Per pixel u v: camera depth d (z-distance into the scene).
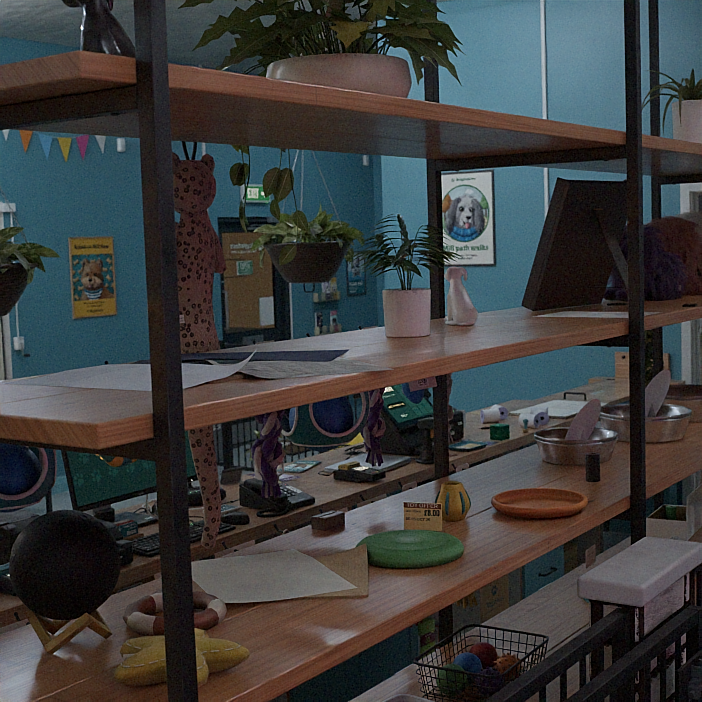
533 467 2.706
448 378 2.684
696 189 6.744
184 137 1.849
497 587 5.214
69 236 8.841
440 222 2.595
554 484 2.513
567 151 2.389
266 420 2.161
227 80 1.345
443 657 2.580
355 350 1.904
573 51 7.116
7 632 1.646
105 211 9.132
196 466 2.010
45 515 1.573
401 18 1.839
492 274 7.590
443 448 2.632
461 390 7.809
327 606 1.723
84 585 1.526
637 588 2.002
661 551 2.210
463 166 2.532
